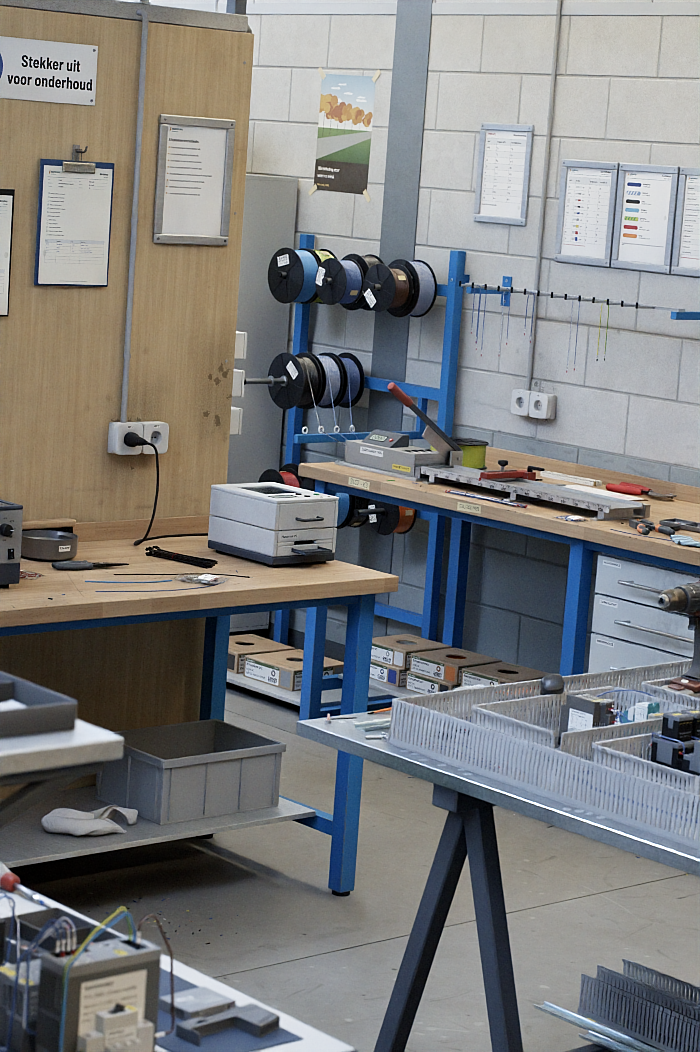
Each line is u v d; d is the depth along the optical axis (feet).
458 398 27.178
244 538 20.127
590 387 25.638
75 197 19.988
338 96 28.472
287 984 18.108
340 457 28.760
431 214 27.366
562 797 12.777
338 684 25.996
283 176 29.311
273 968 18.440
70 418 20.372
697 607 14.580
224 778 20.062
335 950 18.960
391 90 27.743
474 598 27.135
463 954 19.076
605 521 22.763
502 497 23.917
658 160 24.766
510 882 21.082
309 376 27.417
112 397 20.626
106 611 17.991
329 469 25.124
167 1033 8.569
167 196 20.649
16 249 19.746
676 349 24.705
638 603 22.245
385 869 21.207
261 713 26.744
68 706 7.934
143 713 21.407
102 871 20.578
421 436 27.418
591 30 25.380
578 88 25.560
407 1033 14.044
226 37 20.810
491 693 14.323
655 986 15.221
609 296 25.369
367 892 20.508
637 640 22.208
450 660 25.105
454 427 27.246
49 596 18.010
